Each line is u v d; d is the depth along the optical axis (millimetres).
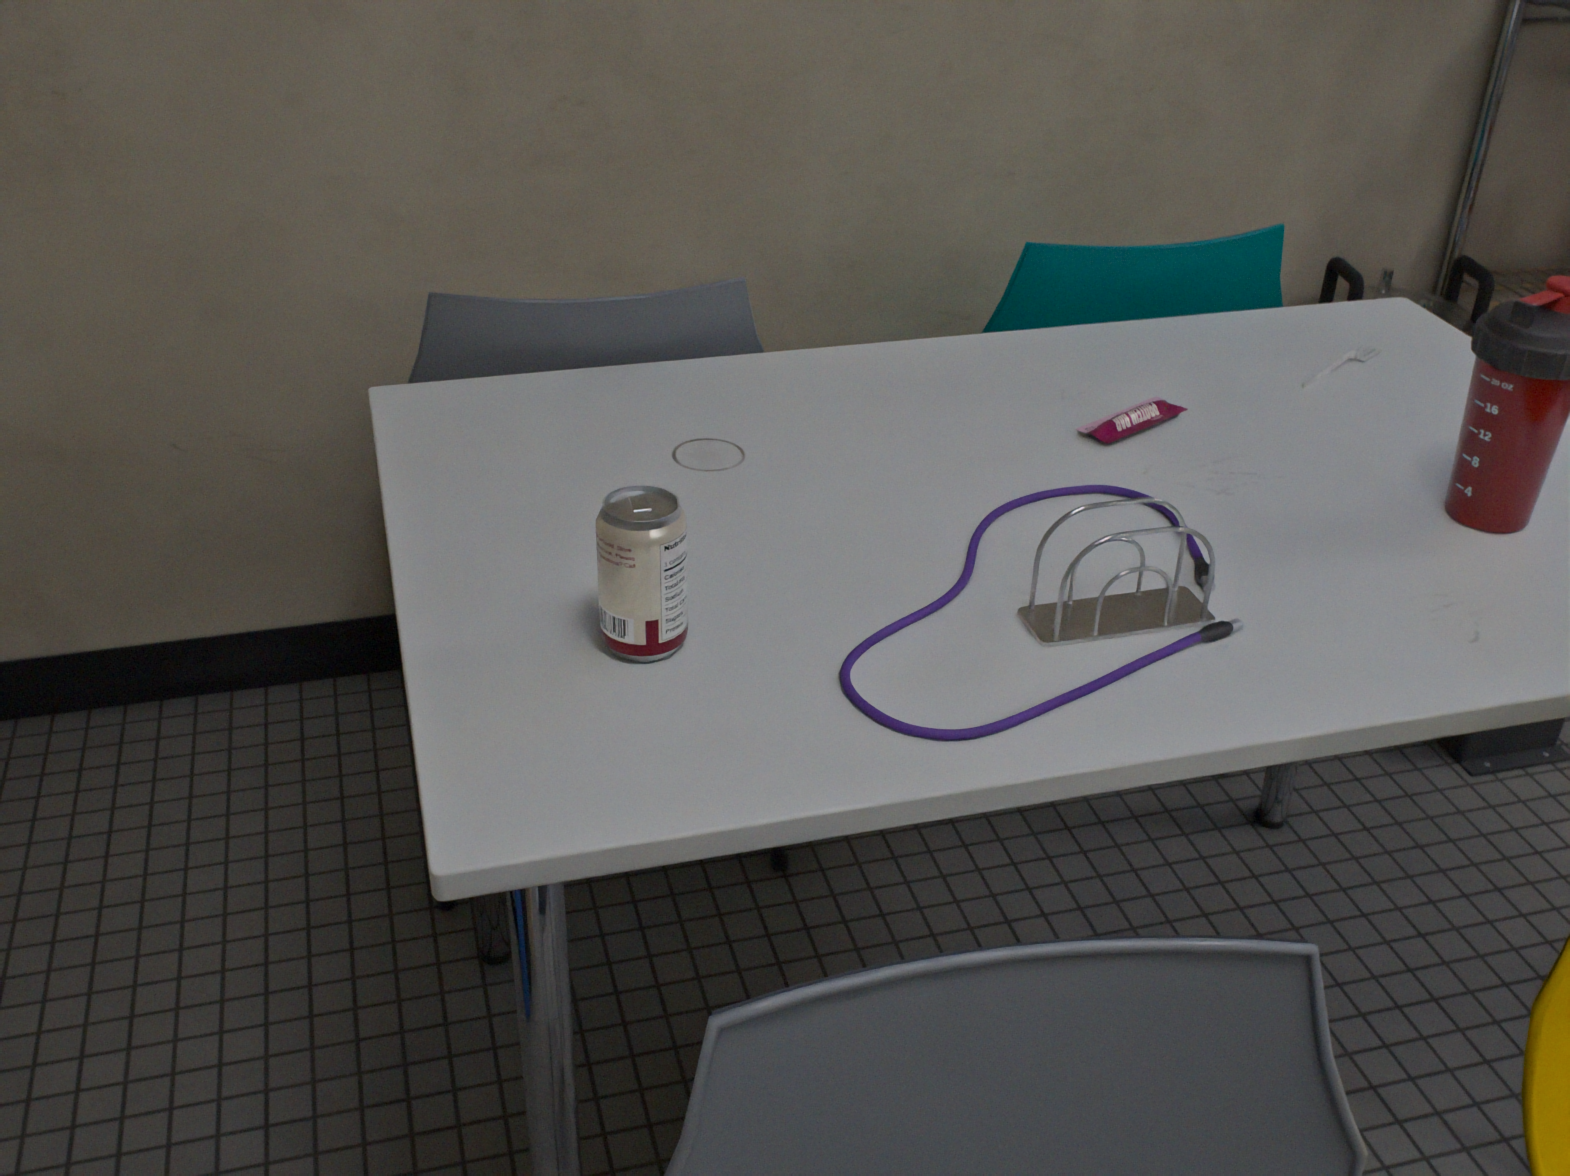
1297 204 2460
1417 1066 1825
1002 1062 873
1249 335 1770
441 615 1242
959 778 1082
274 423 2202
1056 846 2137
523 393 1595
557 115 2089
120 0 1883
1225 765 1128
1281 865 2115
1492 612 1282
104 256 2028
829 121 2192
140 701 2363
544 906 1093
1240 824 2185
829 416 1566
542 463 1466
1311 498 1442
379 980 1901
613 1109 1746
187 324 2100
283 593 2339
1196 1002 869
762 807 1051
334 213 2077
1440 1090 1795
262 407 2185
